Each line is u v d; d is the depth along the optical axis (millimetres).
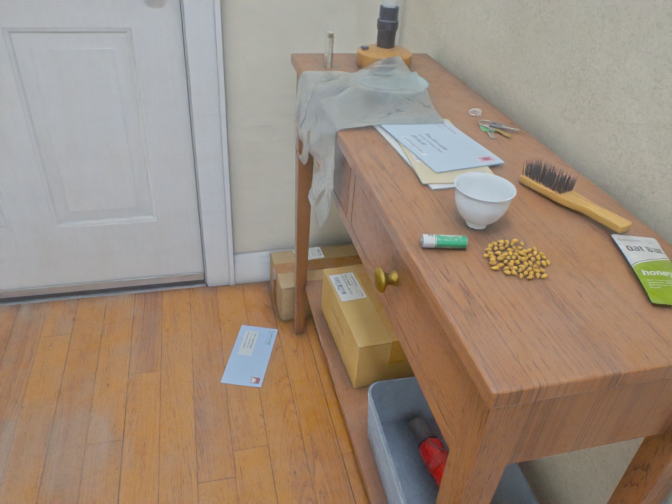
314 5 1387
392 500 964
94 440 1289
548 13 863
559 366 469
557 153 872
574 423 552
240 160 1578
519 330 504
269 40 1409
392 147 822
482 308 526
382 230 734
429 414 1170
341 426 1368
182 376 1467
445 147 814
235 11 1351
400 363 1229
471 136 877
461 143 830
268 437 1328
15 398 1372
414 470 1067
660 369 481
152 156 1510
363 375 1216
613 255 617
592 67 779
